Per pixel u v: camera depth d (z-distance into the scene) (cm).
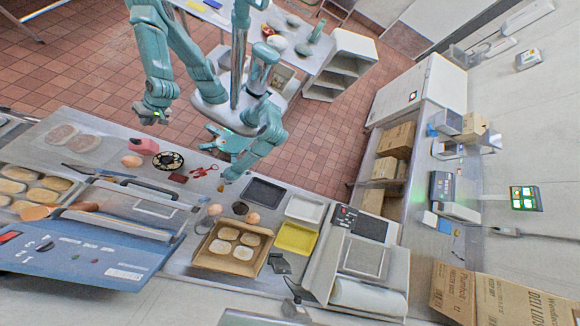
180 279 68.5
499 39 219.0
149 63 44.4
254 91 99.0
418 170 144.2
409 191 134.7
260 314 26.8
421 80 203.0
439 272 115.6
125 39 187.9
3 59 149.9
